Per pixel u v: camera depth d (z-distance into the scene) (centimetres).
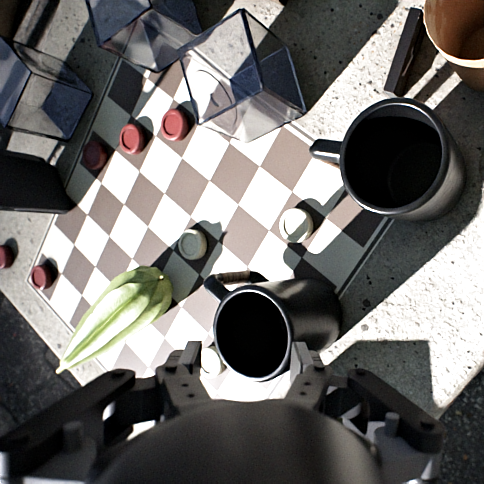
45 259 59.3
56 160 57.1
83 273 56.5
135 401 16.0
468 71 29.9
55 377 175.8
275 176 44.2
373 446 13.0
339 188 41.5
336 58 40.8
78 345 50.8
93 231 55.2
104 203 54.1
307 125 42.4
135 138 50.1
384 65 39.0
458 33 34.2
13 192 50.2
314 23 41.4
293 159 43.3
